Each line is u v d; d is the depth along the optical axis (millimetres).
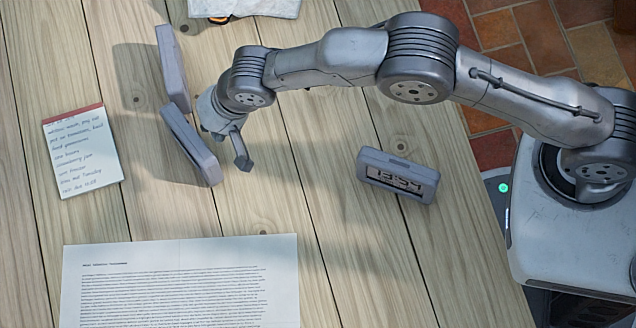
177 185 1433
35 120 1479
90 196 1430
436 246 1387
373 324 1348
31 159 1455
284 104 1478
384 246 1389
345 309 1357
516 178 1232
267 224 1406
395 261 1380
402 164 1328
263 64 1096
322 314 1355
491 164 2234
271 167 1439
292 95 1483
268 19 1534
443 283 1367
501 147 2249
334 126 1462
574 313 1680
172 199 1425
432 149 1443
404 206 1411
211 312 1360
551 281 1192
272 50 1108
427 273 1373
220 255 1390
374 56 981
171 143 1458
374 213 1408
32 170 1448
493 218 1401
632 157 1075
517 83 1023
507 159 2237
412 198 1409
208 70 1503
